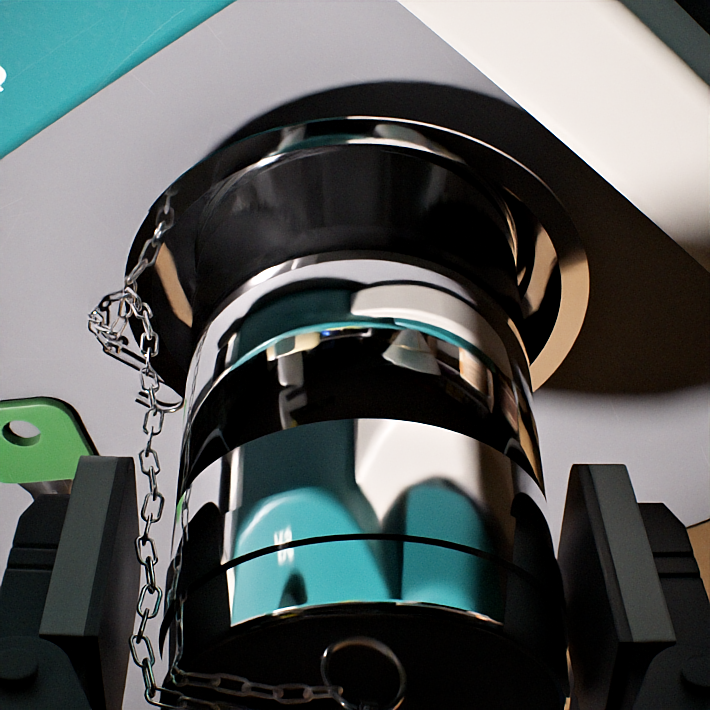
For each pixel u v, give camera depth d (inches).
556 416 10.42
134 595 7.33
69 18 6.24
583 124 7.06
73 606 6.15
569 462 10.81
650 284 9.46
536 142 8.58
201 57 8.10
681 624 6.39
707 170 7.28
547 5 6.55
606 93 6.92
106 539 6.57
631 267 9.34
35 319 9.62
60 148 8.56
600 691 6.40
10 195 8.82
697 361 10.01
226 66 8.15
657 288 9.49
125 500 6.95
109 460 7.11
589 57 6.76
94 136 8.50
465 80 8.25
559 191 8.87
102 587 6.27
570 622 7.22
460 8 6.56
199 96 8.30
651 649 6.09
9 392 10.16
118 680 6.67
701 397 10.29
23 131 6.70
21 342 9.78
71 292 9.44
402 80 8.24
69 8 6.20
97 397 10.21
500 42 6.70
